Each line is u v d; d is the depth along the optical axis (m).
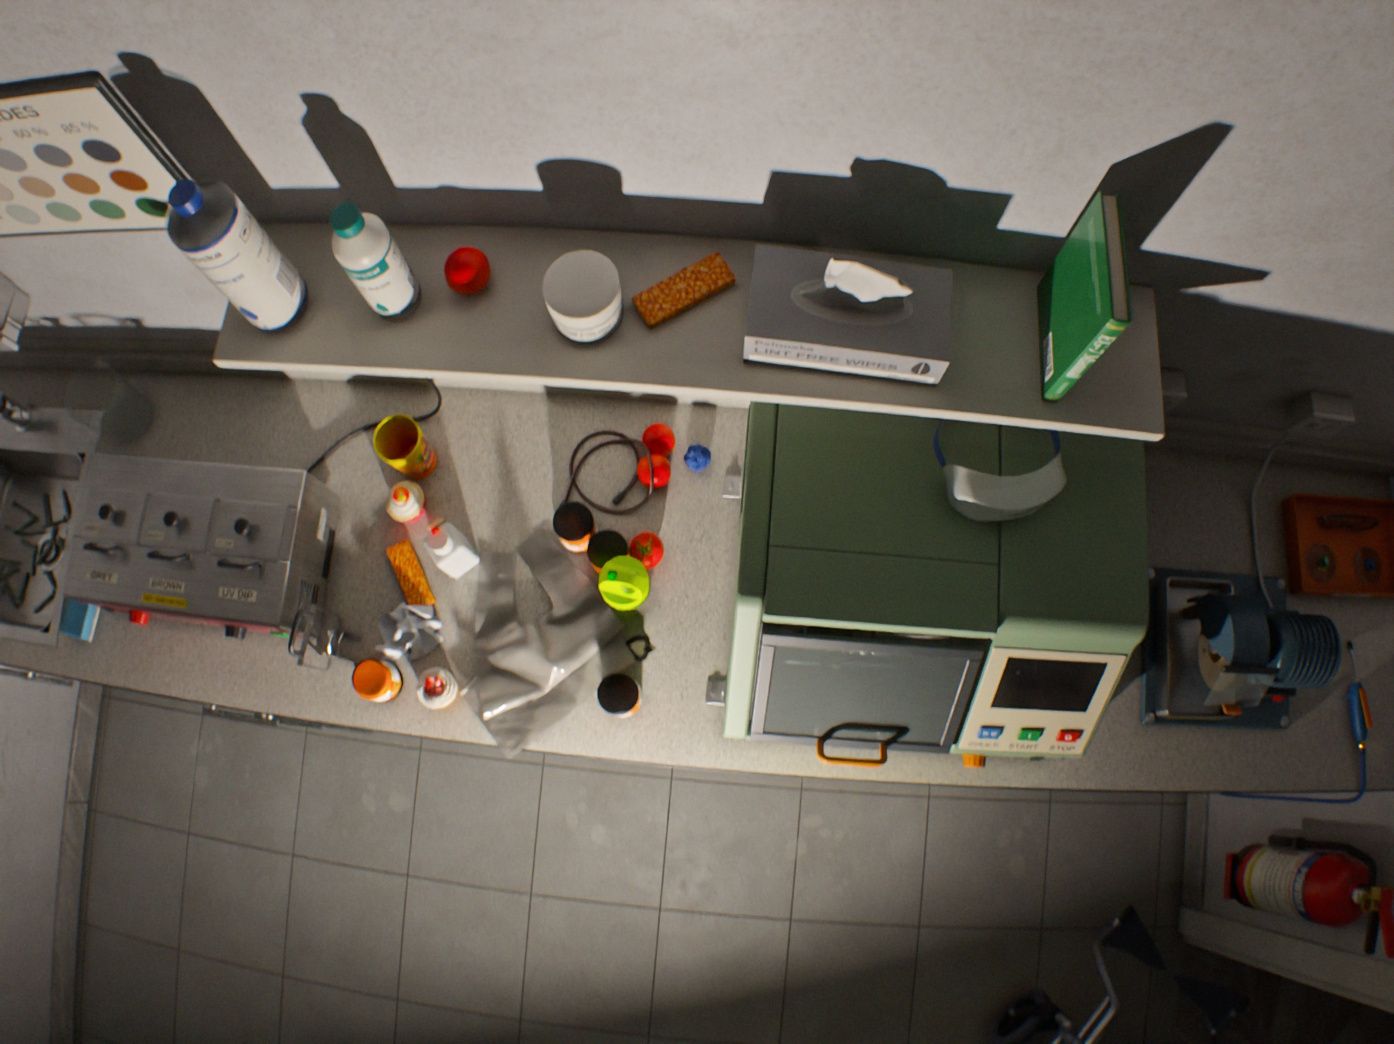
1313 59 0.664
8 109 0.838
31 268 1.251
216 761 2.305
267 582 1.363
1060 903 2.209
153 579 1.364
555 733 1.470
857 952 2.189
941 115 0.838
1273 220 0.905
